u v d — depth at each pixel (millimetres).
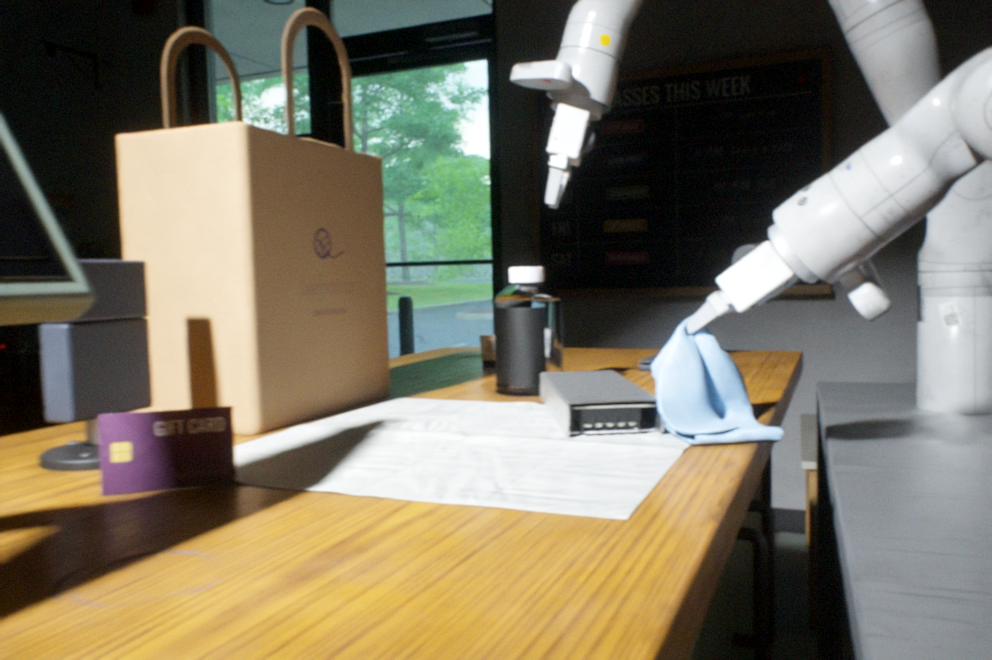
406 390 1008
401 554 413
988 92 533
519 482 546
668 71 3275
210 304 746
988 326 971
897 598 445
